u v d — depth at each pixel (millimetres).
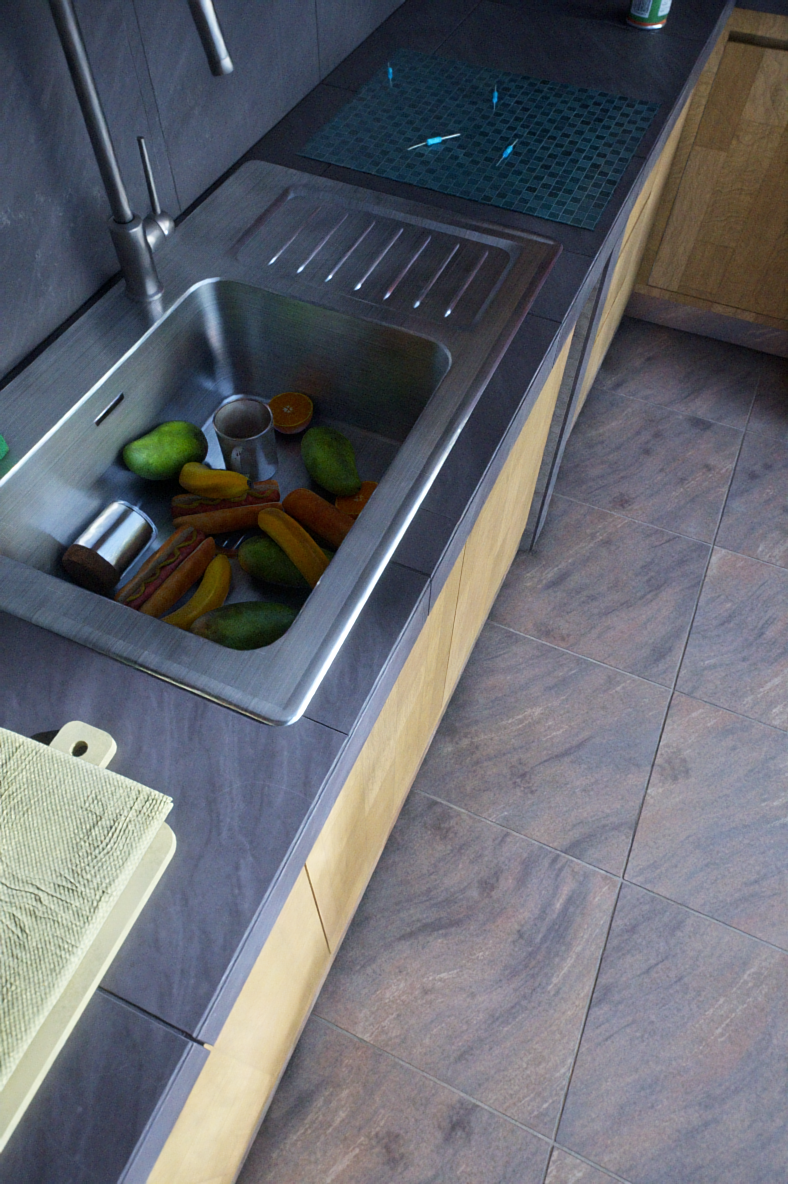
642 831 1571
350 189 1206
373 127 1314
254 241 1138
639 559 1952
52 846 632
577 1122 1303
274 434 1092
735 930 1474
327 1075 1333
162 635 759
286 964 978
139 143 957
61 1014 571
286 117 1330
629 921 1477
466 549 1154
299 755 695
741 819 1589
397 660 791
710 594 1896
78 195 972
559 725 1697
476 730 1687
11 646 753
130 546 995
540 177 1236
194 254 1107
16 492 889
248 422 1127
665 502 2058
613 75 1430
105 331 1011
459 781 1622
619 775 1636
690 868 1533
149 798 653
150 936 611
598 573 1926
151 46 1002
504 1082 1332
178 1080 572
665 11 1519
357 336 1063
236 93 1190
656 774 1639
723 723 1706
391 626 772
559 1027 1378
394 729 1120
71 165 947
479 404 951
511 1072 1340
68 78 902
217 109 1162
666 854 1547
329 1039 1362
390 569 811
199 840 652
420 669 1149
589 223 1167
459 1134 1291
